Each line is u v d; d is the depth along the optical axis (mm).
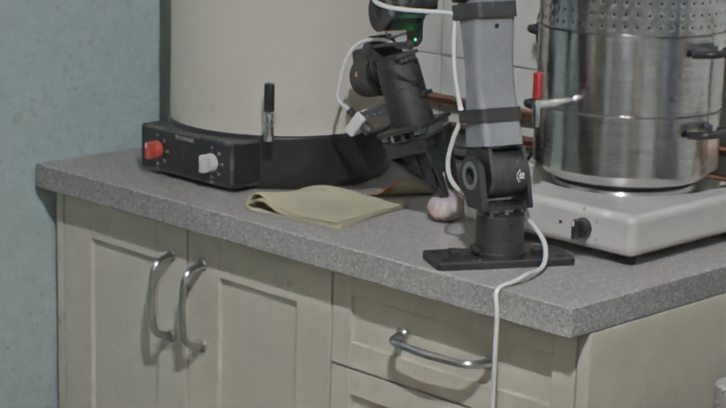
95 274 2989
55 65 2994
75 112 3039
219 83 2817
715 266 2447
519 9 3030
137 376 2946
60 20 2986
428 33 3180
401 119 2624
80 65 3030
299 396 2664
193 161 2841
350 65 2830
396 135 2648
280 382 2702
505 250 2407
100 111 3075
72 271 3019
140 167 2968
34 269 3034
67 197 3001
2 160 2952
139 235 2880
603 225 2438
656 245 2449
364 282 2538
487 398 2404
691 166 2513
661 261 2465
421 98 2624
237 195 2787
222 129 2830
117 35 3073
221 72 2812
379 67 2629
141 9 3100
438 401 2468
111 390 3001
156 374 2910
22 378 3054
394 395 2526
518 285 2327
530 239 2566
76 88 3032
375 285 2523
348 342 2576
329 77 2813
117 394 2991
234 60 2799
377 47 2644
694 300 2418
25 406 3069
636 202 2488
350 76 2712
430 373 2471
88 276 2989
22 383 3056
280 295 2664
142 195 2795
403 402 2515
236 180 2790
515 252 2414
